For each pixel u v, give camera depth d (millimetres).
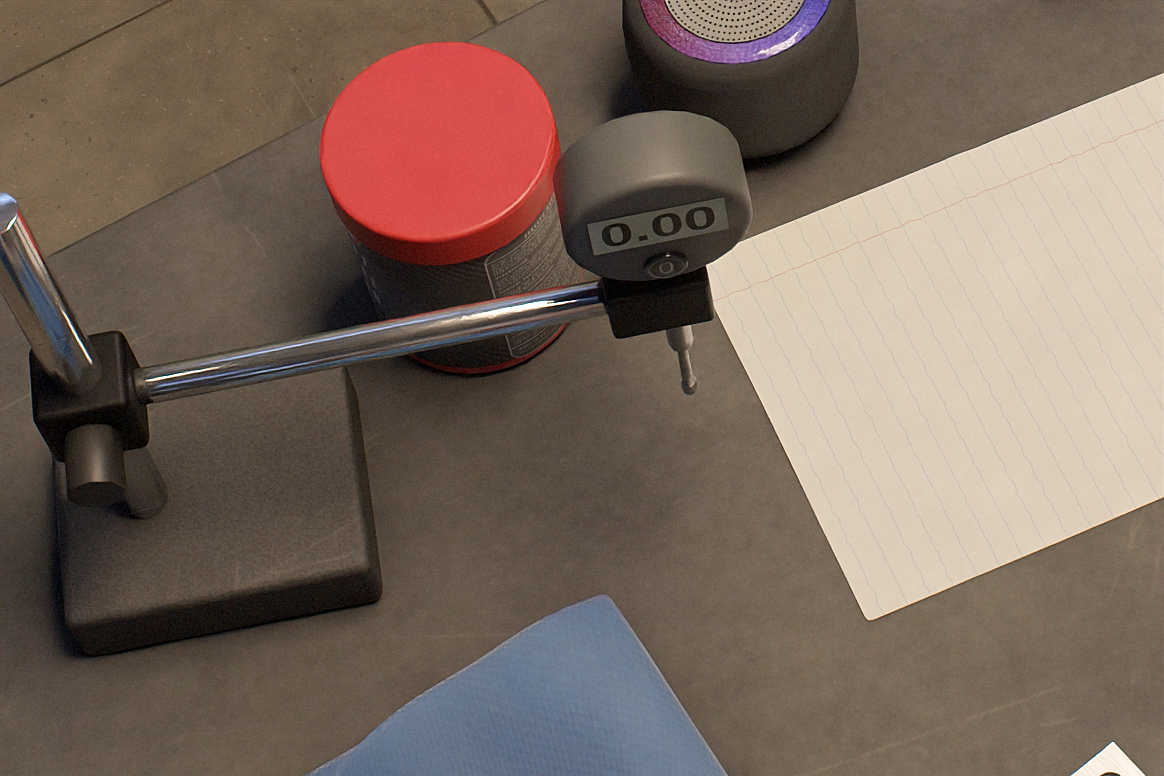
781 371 1039
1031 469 1012
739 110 1047
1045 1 1118
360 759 945
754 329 1049
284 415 1011
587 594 998
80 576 983
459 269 986
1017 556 994
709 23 1046
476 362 1037
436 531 1014
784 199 1078
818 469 1017
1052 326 1041
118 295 1074
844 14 1049
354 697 982
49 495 1031
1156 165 1075
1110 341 1036
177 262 1080
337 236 1082
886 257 1061
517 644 966
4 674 995
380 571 1001
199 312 1068
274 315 1066
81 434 921
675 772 937
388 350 938
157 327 1066
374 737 950
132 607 976
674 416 1033
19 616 1006
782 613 989
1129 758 953
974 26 1114
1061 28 1111
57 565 1016
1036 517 1002
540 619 974
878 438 1022
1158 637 975
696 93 1043
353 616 999
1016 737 960
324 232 1083
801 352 1043
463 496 1021
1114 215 1065
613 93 1109
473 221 970
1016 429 1020
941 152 1085
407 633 994
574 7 1131
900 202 1074
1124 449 1013
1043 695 967
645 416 1033
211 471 1001
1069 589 987
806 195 1079
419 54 1007
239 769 971
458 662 987
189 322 1066
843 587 993
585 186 886
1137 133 1083
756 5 1048
